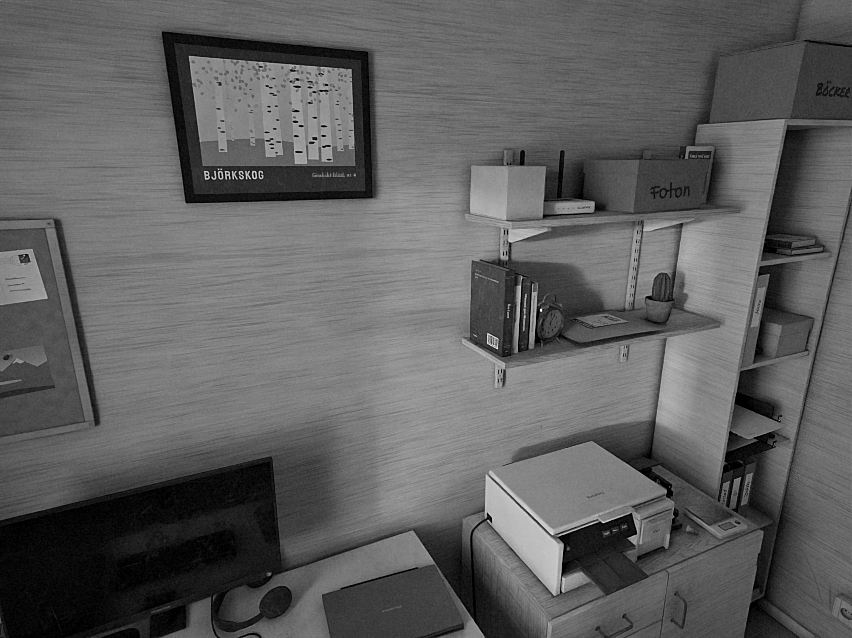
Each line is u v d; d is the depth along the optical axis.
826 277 1.898
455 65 1.407
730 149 1.726
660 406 2.106
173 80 1.130
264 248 1.315
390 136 1.380
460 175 1.496
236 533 1.277
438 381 1.646
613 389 2.003
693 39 1.733
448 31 1.376
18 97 1.046
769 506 2.194
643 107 1.717
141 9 1.092
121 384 1.255
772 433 2.121
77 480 1.269
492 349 1.493
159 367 1.281
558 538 1.434
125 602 1.204
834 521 2.014
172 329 1.272
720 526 1.712
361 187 1.362
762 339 1.928
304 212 1.334
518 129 1.539
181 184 1.201
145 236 1.197
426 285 1.540
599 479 1.651
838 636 2.062
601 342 1.575
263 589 1.485
